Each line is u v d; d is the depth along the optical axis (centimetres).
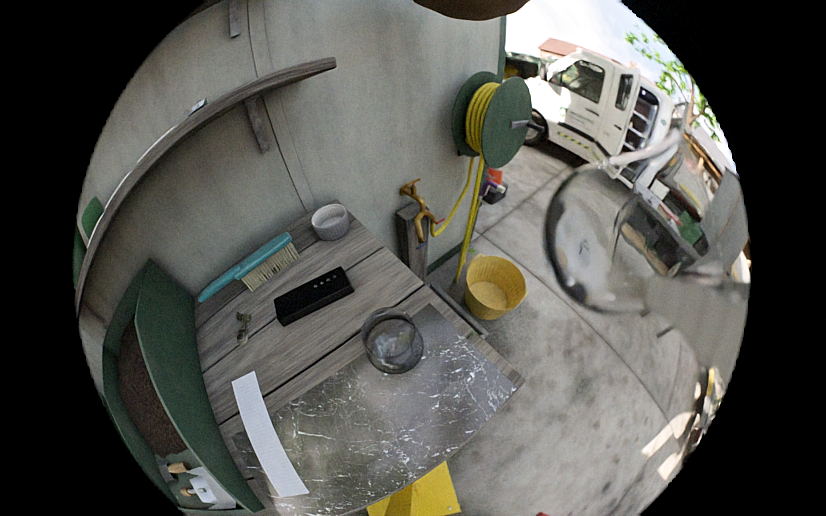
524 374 99.3
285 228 51.1
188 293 37.5
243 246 46.5
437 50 40.7
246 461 16.9
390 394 27.8
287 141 38.2
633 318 106.9
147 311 16.4
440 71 47.8
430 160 75.3
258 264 37.6
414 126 59.6
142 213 16.9
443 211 105.6
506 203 190.6
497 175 172.3
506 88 44.2
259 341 32.2
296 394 27.0
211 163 27.6
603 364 92.3
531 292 131.3
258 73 21.4
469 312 125.6
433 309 36.2
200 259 37.2
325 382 28.6
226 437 18.8
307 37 21.3
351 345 32.6
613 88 102.4
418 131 62.0
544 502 43.3
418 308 36.5
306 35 20.7
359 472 19.7
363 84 39.5
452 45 40.9
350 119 45.2
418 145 66.5
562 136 228.9
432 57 42.2
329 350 32.2
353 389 28.2
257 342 32.1
